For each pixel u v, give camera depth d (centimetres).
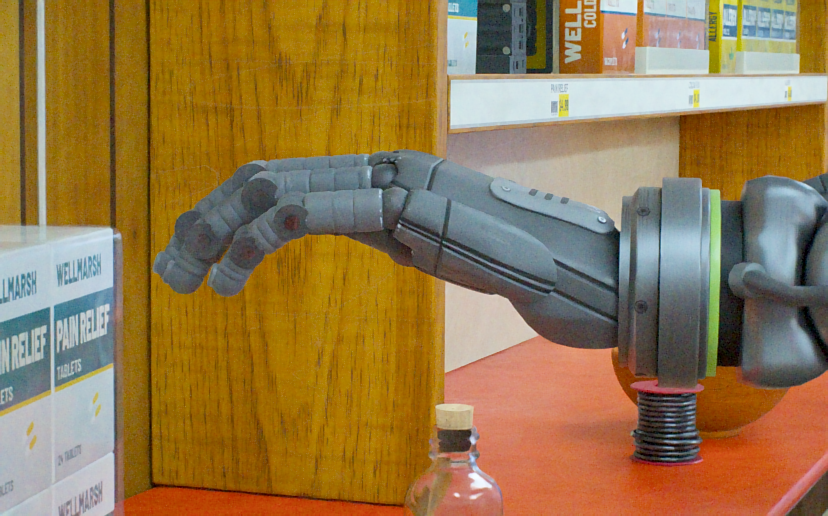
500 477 119.1
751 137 225.2
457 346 161.3
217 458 114.2
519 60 138.9
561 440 131.1
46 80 104.1
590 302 62.3
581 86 133.3
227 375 113.5
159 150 113.9
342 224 62.1
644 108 148.7
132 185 113.0
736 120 225.6
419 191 62.2
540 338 180.3
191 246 64.4
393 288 109.7
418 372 109.6
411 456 110.1
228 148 112.4
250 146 111.9
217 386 113.8
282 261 111.8
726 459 125.1
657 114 152.6
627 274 62.1
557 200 64.4
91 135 108.6
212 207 65.9
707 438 131.9
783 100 198.6
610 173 201.7
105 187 110.2
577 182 191.0
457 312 161.0
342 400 111.3
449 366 159.8
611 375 158.9
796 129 223.4
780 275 61.4
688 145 227.7
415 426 109.9
